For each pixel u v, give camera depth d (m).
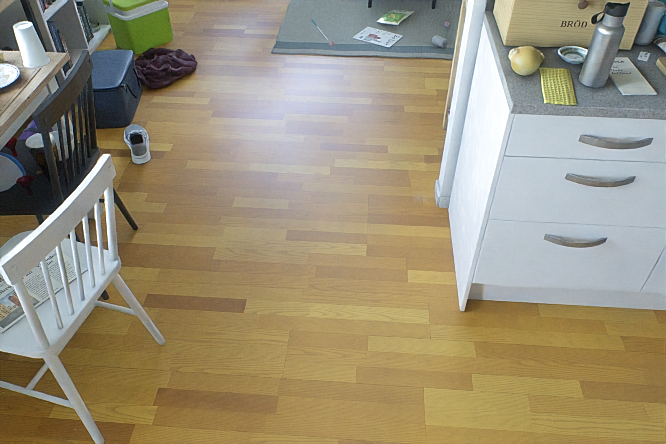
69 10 3.434
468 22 2.040
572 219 1.792
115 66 3.048
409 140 2.967
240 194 2.645
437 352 2.006
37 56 1.989
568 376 1.935
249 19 4.084
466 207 2.115
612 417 1.825
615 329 2.079
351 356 1.994
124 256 2.352
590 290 2.097
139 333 2.067
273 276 2.270
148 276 2.271
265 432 1.788
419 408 1.848
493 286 2.122
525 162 1.659
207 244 2.403
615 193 1.711
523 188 1.724
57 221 1.309
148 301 2.176
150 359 1.986
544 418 1.822
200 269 2.298
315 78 3.451
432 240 2.420
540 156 1.641
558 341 2.040
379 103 3.237
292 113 3.160
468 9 2.054
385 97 3.286
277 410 1.843
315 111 3.175
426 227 2.480
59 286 1.633
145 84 3.349
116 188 2.678
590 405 1.855
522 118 1.561
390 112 3.167
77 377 1.934
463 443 1.761
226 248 2.386
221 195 2.640
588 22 1.685
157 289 2.221
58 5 3.233
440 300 2.179
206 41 3.823
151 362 1.977
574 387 1.904
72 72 1.808
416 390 1.896
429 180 2.721
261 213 2.547
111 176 1.500
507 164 1.668
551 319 2.112
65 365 1.968
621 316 2.122
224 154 2.877
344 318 2.116
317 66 3.562
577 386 1.907
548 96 1.538
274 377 1.933
